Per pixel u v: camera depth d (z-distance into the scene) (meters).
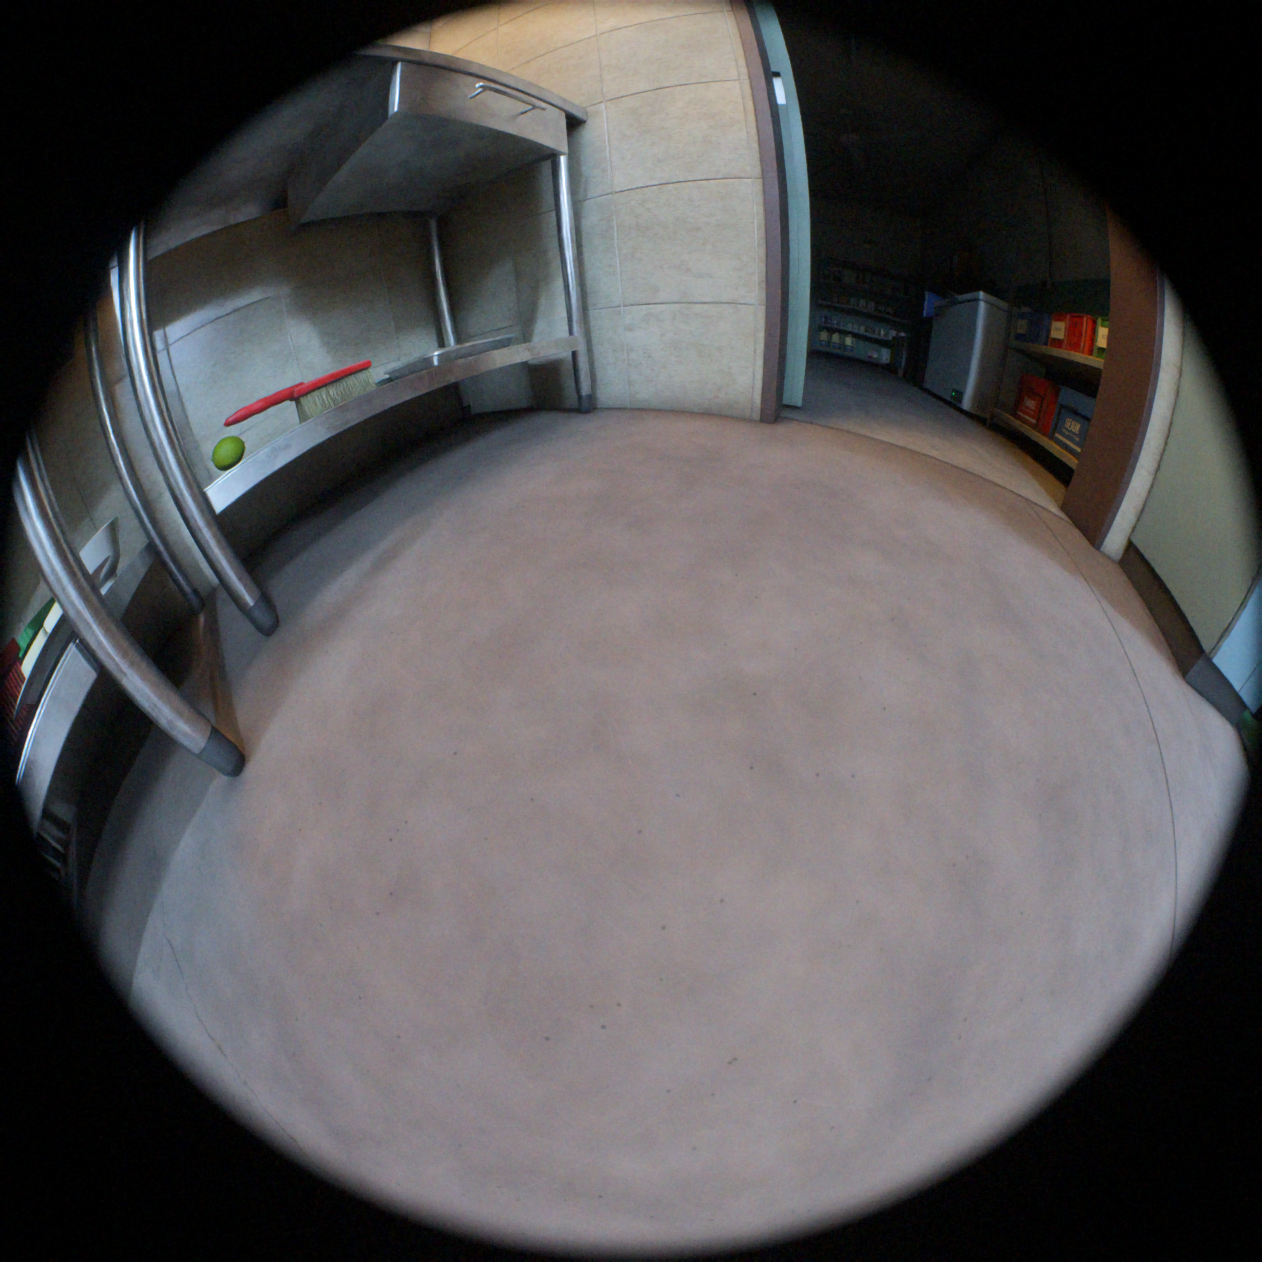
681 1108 0.059
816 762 0.188
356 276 0.438
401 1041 0.073
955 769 0.165
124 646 0.071
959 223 0.976
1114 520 0.287
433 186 0.290
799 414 0.759
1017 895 0.091
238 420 0.240
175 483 0.137
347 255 0.375
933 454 0.615
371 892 0.137
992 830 0.128
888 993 0.085
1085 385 0.513
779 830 0.164
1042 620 0.240
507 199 0.434
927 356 1.889
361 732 0.216
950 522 0.382
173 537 0.310
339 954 0.103
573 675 0.247
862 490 0.439
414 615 0.304
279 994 0.063
